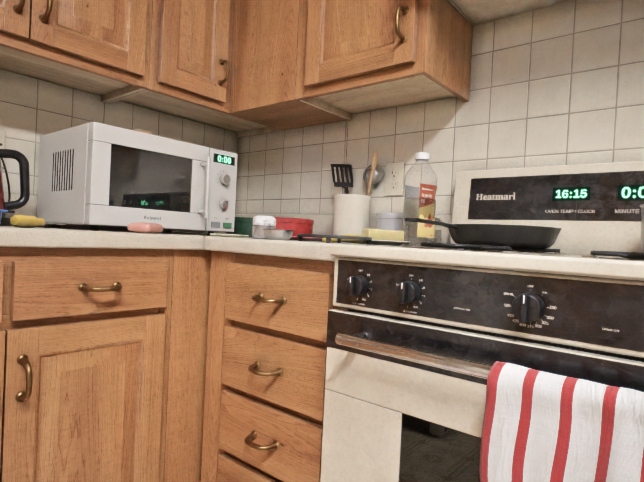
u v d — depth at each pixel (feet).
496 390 2.094
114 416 3.559
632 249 3.528
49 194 4.474
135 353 3.688
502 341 2.312
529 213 4.020
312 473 3.256
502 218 4.163
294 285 3.402
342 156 5.695
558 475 1.931
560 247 3.849
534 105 4.272
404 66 4.055
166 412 3.991
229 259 3.992
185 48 5.028
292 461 3.381
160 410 3.861
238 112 5.540
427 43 3.937
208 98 5.337
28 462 3.106
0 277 2.930
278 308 3.504
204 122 6.428
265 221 3.903
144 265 3.686
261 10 5.263
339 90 4.535
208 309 4.273
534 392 1.995
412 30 3.935
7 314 3.029
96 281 3.398
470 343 2.415
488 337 2.365
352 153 5.600
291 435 3.392
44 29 3.947
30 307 3.070
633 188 3.546
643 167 3.530
